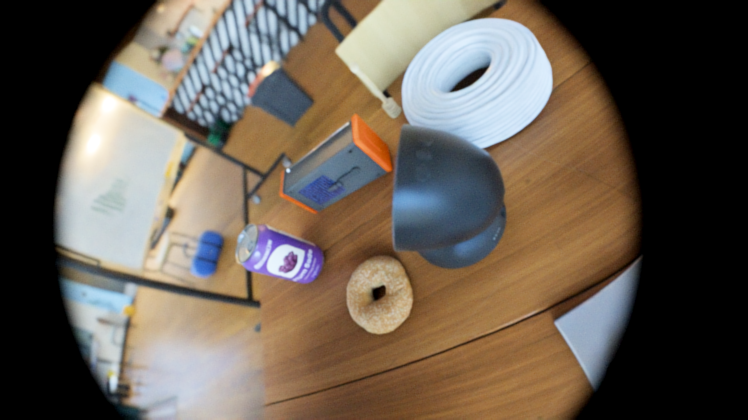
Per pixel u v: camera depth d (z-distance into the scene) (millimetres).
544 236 217
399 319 270
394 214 187
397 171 181
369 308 288
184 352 2585
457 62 303
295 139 2391
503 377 202
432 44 321
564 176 219
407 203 182
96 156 1123
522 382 191
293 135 2451
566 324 177
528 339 200
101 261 891
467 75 335
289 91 2253
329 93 2249
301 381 353
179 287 1084
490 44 258
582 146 214
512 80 228
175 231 4753
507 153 265
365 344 306
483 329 227
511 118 244
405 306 270
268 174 2263
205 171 4597
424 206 181
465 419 209
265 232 334
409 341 271
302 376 355
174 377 2592
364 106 1808
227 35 3333
